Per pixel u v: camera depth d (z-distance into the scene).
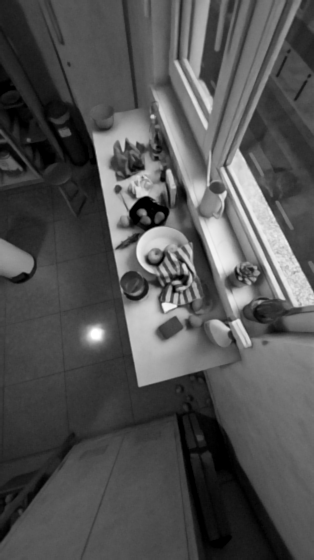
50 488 0.893
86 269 1.717
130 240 0.746
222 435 1.250
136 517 0.648
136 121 1.000
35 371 1.461
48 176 1.516
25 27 1.326
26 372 1.461
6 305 1.636
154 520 0.622
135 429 1.242
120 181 0.875
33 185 2.051
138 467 0.885
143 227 0.755
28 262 1.662
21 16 1.280
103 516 0.682
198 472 0.885
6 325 1.582
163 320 0.669
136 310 0.684
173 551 0.524
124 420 1.340
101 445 1.153
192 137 0.776
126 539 0.586
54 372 1.454
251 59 0.387
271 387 0.470
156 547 0.544
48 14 1.023
